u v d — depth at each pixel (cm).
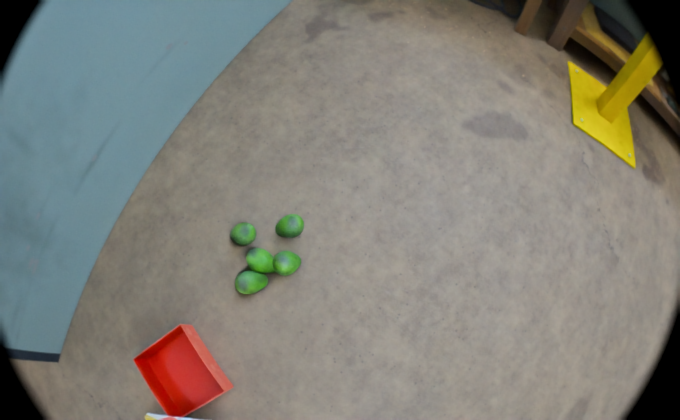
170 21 80.7
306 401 80.3
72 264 82.0
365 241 95.9
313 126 109.4
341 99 113.1
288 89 115.2
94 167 80.0
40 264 66.7
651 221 94.7
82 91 63.3
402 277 92.1
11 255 53.5
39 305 68.0
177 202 101.0
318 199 100.5
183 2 80.5
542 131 109.1
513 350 82.9
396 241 95.7
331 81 116.1
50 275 72.1
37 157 56.3
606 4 114.0
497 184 101.5
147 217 99.3
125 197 99.8
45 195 63.3
